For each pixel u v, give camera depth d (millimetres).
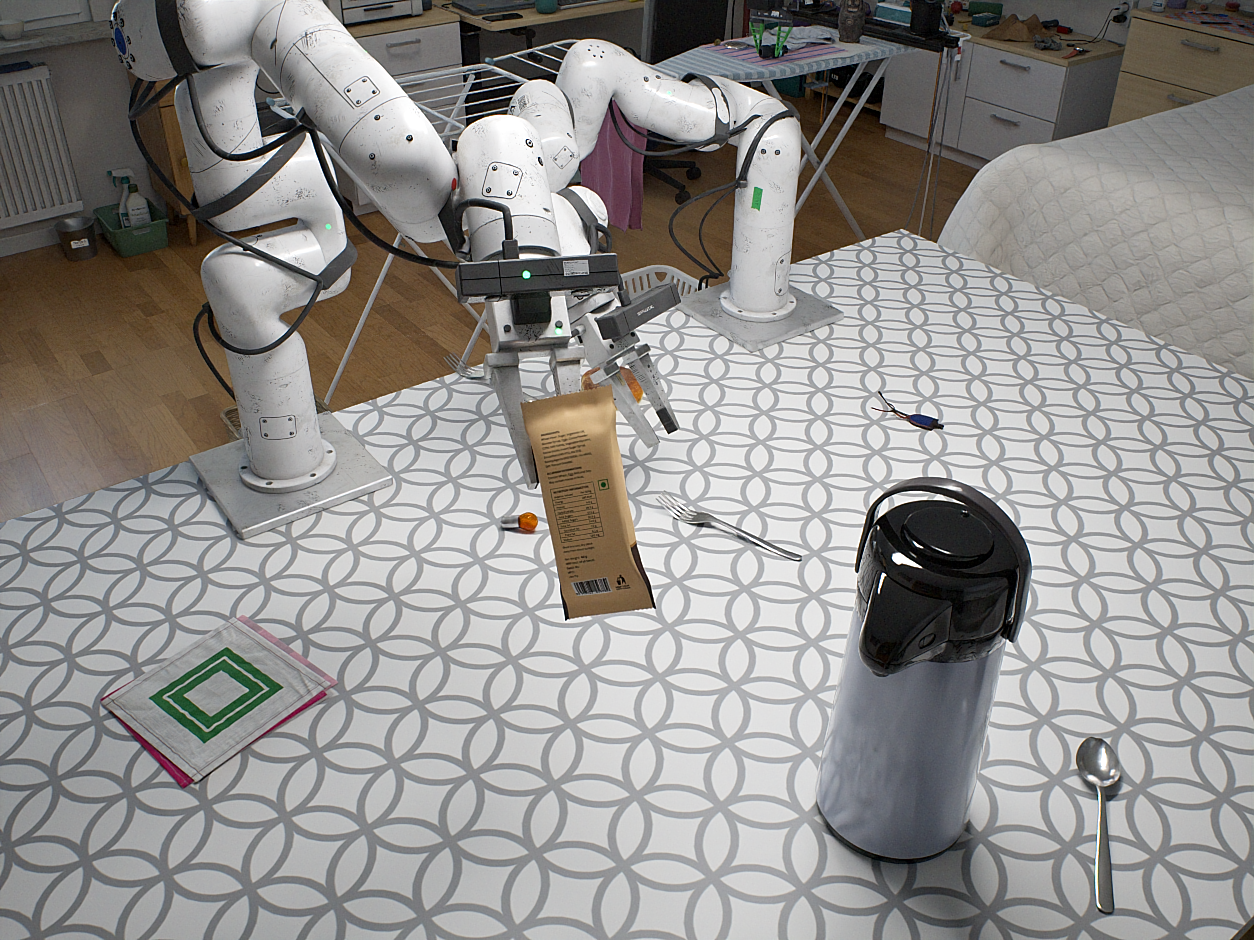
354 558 1329
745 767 1069
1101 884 954
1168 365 1732
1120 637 1218
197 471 1462
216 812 1020
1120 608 1258
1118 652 1199
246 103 1198
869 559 861
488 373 915
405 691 1150
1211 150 2231
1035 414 1607
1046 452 1525
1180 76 4196
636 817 1020
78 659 1183
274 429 1379
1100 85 4719
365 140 900
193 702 1128
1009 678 1167
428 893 952
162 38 986
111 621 1234
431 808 1027
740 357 1743
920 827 946
